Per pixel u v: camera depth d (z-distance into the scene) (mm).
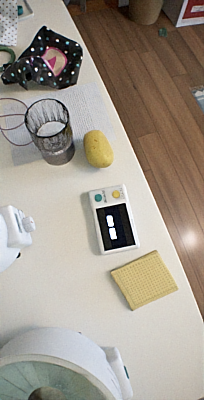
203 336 409
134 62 1571
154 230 454
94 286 433
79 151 493
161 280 422
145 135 1442
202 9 1555
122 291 419
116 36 1630
